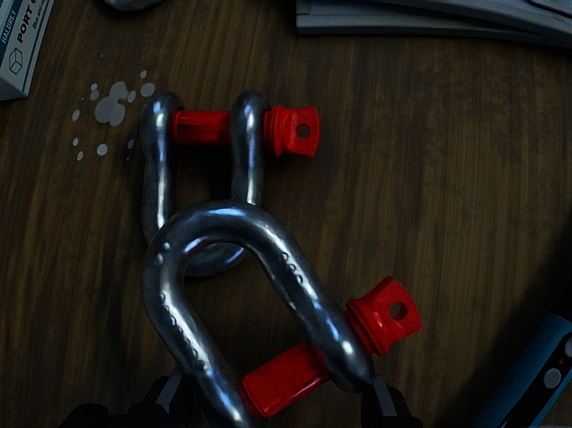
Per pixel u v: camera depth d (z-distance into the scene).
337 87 0.277
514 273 0.244
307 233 0.264
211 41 0.295
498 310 0.242
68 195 0.290
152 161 0.255
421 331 0.246
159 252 0.185
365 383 0.181
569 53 0.260
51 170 0.295
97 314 0.273
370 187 0.264
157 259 0.184
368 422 0.184
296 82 0.281
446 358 0.242
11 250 0.290
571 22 0.239
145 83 0.296
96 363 0.268
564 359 0.203
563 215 0.245
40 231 0.289
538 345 0.212
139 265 0.275
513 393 0.207
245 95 0.244
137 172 0.286
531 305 0.239
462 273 0.248
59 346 0.273
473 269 0.248
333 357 0.176
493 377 0.236
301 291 0.187
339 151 0.270
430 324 0.246
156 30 0.303
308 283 0.188
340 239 0.261
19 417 0.269
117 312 0.272
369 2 0.274
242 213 0.187
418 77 0.271
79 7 0.319
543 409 0.201
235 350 0.258
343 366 0.176
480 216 0.252
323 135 0.273
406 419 0.157
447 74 0.269
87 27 0.313
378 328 0.184
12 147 0.304
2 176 0.301
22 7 0.286
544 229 0.245
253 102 0.241
